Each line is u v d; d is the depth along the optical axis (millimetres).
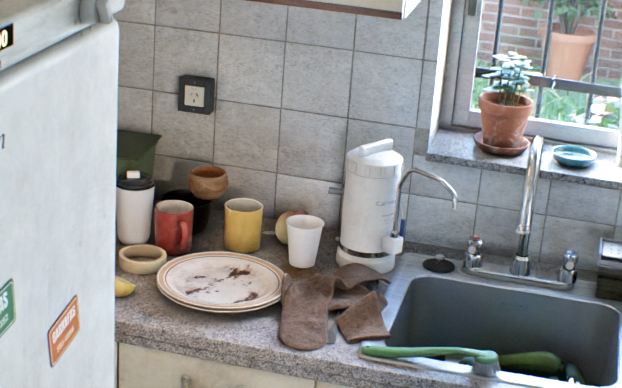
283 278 2305
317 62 2583
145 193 2480
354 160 2412
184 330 2198
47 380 1171
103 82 1199
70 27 1092
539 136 2319
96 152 1209
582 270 2584
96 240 1246
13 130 1018
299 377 2183
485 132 2581
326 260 2539
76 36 1134
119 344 2255
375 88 2571
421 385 2103
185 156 2733
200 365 2226
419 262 2558
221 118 2681
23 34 1001
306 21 2559
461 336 2523
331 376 2141
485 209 2601
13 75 1009
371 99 2581
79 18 1109
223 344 2173
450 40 2651
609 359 2386
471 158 2543
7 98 998
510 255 2621
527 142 2607
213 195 2591
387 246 2449
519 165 2524
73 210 1174
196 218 2575
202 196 2594
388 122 2589
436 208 2627
